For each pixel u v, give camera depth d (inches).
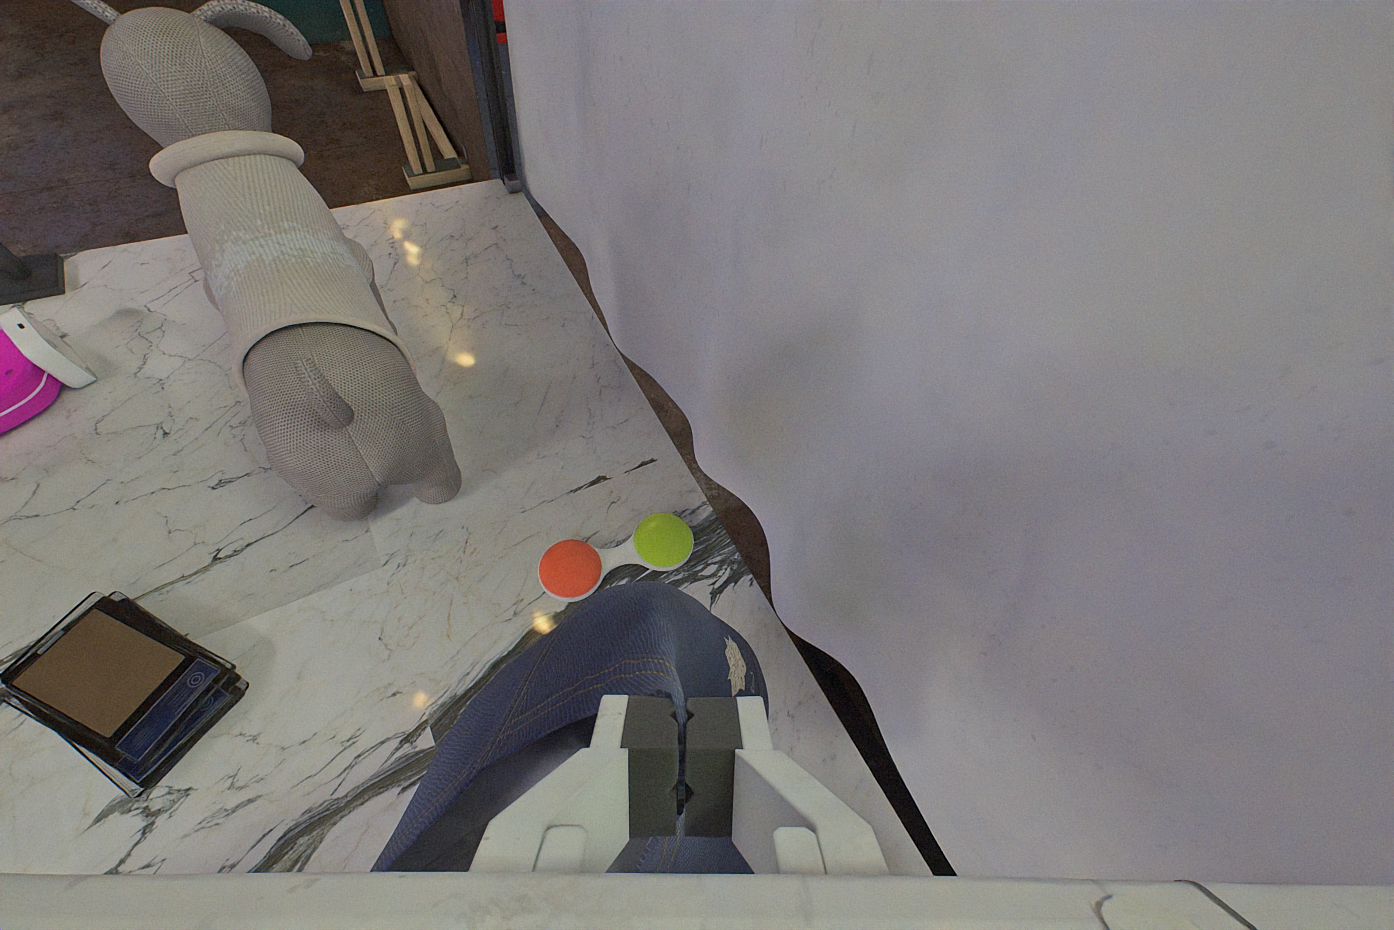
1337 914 2.38
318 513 21.47
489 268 29.22
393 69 90.77
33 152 73.76
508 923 2.25
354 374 16.13
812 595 18.76
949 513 12.55
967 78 9.59
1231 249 6.90
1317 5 5.60
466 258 29.40
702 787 3.83
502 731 7.90
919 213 11.41
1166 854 10.86
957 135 10.13
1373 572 7.10
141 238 68.63
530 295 28.59
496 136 30.42
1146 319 7.89
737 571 22.35
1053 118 8.37
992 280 9.63
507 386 25.55
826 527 16.73
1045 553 11.29
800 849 2.95
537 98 26.85
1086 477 9.83
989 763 14.83
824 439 17.12
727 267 17.55
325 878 2.46
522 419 24.75
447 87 75.22
